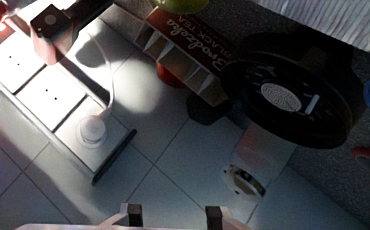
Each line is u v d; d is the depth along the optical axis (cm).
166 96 66.2
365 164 46.8
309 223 56.7
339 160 51.0
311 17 27.0
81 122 55.5
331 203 58.3
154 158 60.7
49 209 56.5
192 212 56.8
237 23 46.9
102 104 60.1
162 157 60.8
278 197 58.3
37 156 60.3
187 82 54.2
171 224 55.9
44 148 61.0
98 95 66.0
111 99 57.2
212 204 57.5
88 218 56.0
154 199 57.6
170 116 64.4
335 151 50.3
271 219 56.8
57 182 58.4
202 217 56.5
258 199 45.5
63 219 55.8
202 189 58.5
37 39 53.2
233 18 46.8
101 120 55.6
